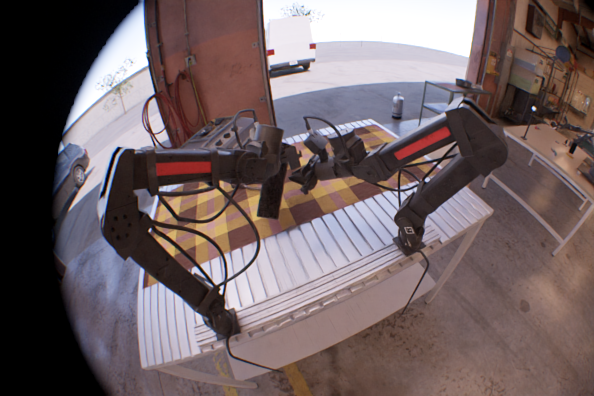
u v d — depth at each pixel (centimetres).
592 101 421.8
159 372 82.6
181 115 142.1
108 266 130.0
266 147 39.4
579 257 162.0
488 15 220.4
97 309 90.9
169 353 34.6
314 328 107.6
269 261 57.9
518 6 230.1
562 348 102.2
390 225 68.2
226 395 88.1
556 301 132.2
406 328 129.6
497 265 161.6
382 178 46.4
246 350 94.4
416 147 38.4
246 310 45.5
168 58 104.0
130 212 15.3
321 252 60.7
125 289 119.6
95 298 97.5
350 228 67.0
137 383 66.5
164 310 42.6
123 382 59.0
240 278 53.4
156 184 19.2
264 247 61.0
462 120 29.3
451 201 76.9
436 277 155.7
